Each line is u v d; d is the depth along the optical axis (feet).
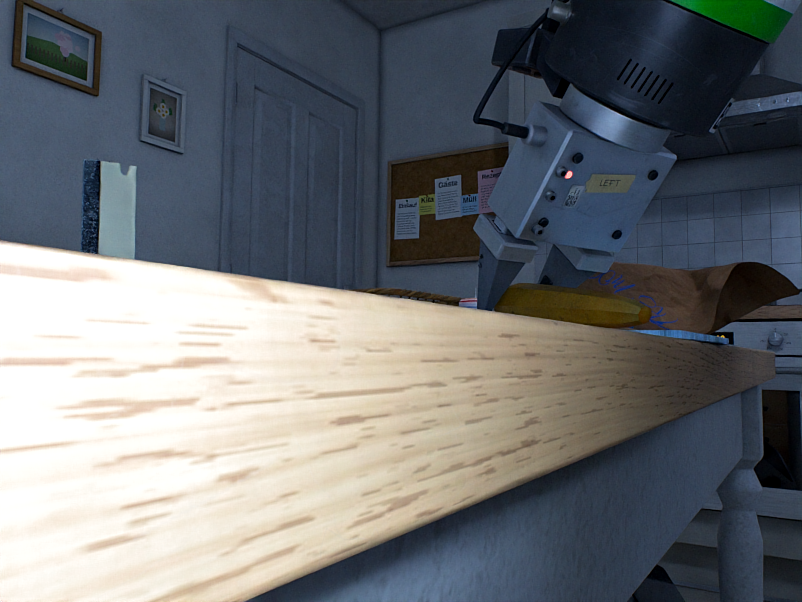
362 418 0.332
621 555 1.250
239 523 0.261
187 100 8.353
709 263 8.999
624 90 1.081
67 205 6.970
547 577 0.918
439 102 11.417
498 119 10.816
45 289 0.198
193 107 8.430
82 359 0.207
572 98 1.212
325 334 0.309
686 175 9.262
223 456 0.255
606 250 1.376
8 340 0.189
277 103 9.812
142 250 7.728
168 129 8.080
